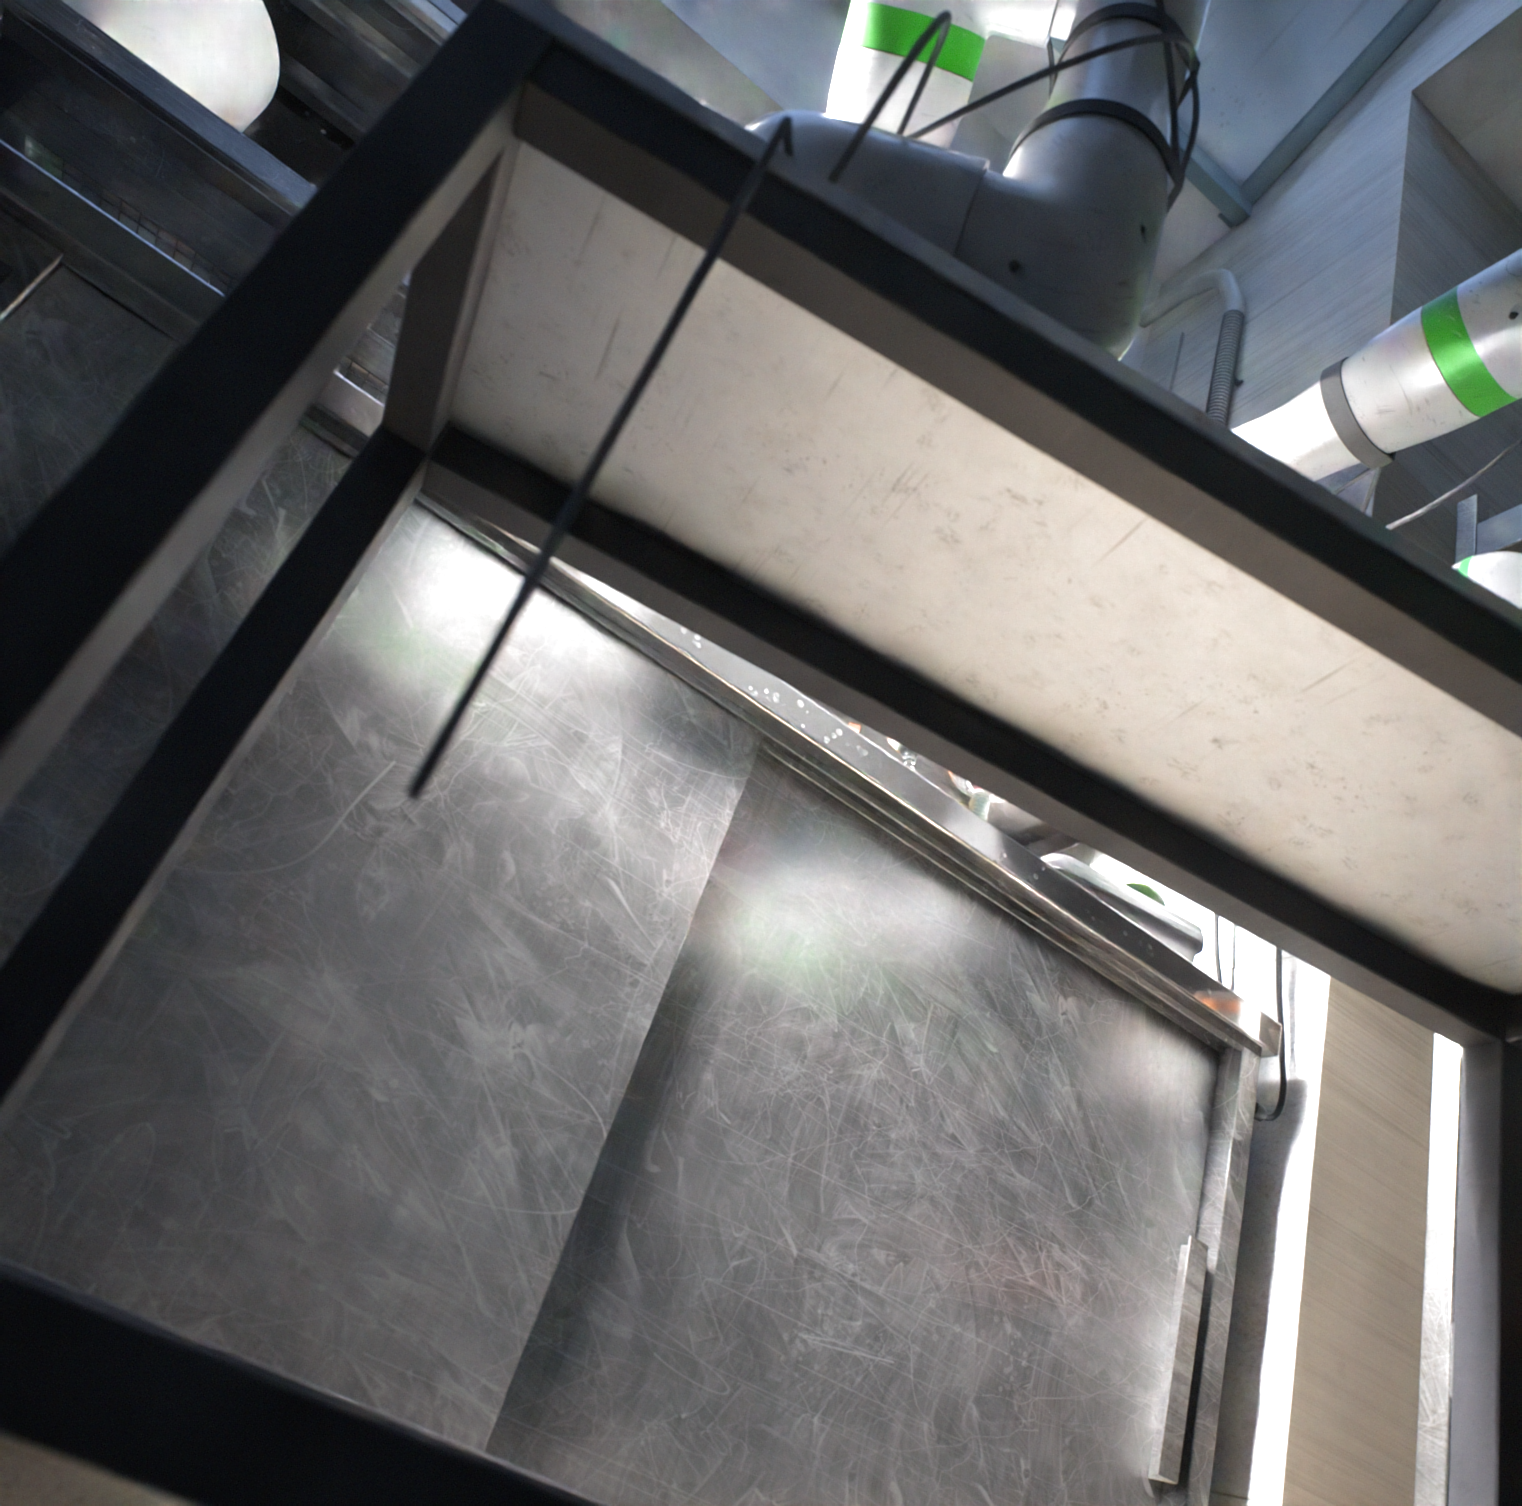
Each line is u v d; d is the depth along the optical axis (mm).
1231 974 1595
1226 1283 1265
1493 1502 833
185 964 859
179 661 919
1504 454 1131
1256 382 2341
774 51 2460
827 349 710
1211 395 2354
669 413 792
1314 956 992
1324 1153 1365
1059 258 801
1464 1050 1030
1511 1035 998
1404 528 1893
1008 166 896
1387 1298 1347
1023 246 803
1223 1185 1310
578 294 737
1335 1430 1247
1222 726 861
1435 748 809
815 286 633
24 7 1339
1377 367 1228
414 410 814
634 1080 1030
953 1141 1179
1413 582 691
